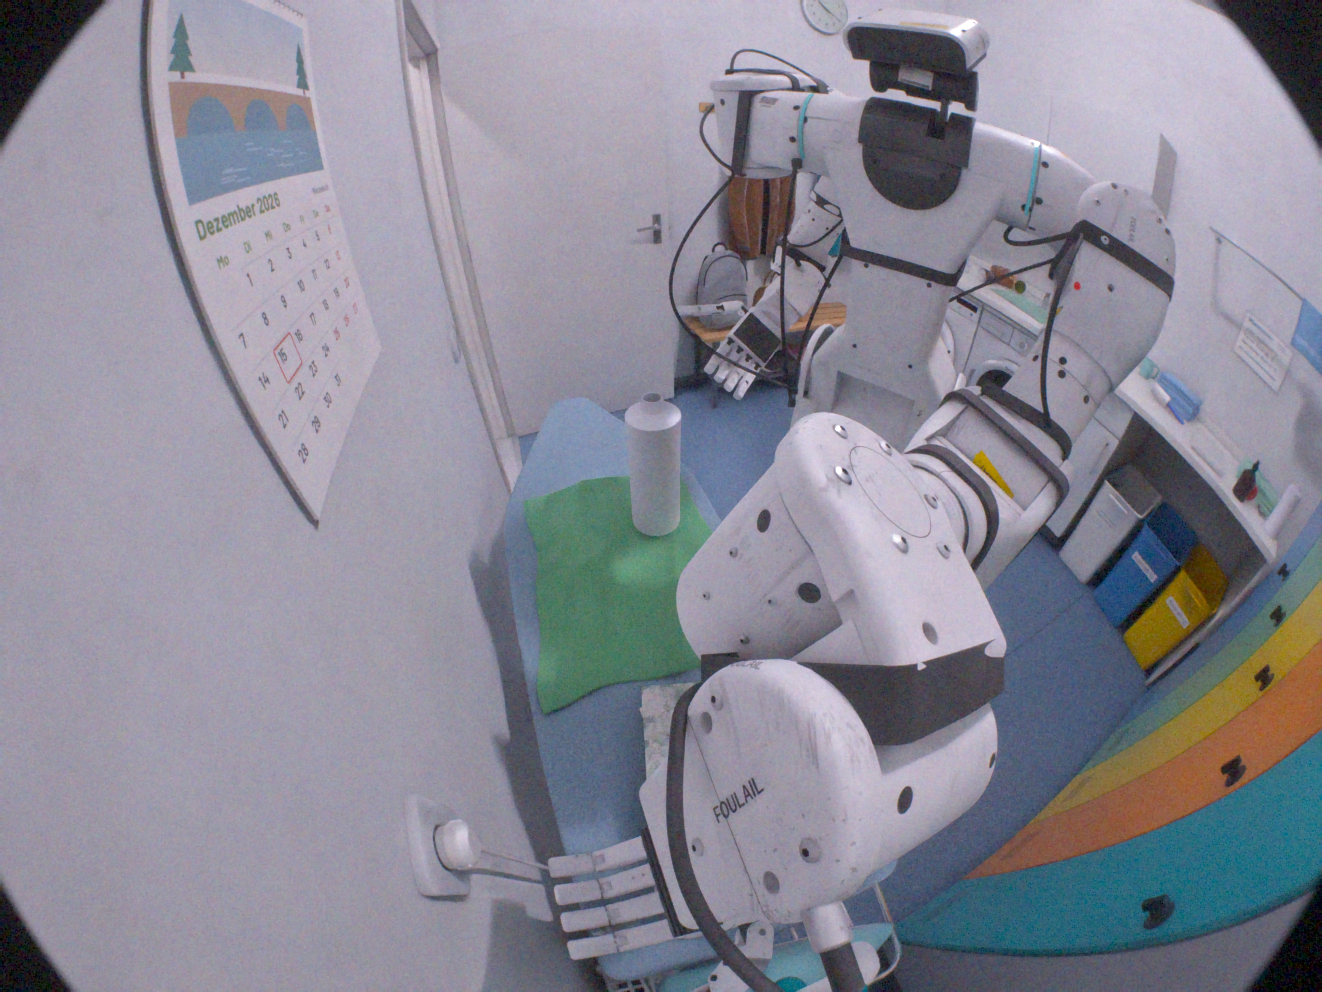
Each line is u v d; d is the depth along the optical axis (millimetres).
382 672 317
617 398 2552
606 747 543
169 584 119
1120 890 267
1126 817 447
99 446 82
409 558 458
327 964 106
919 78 257
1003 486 294
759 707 115
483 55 1126
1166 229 166
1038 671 1362
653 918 390
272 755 155
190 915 55
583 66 1295
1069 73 877
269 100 163
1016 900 509
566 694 592
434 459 661
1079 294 244
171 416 132
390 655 343
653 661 625
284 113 192
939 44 196
